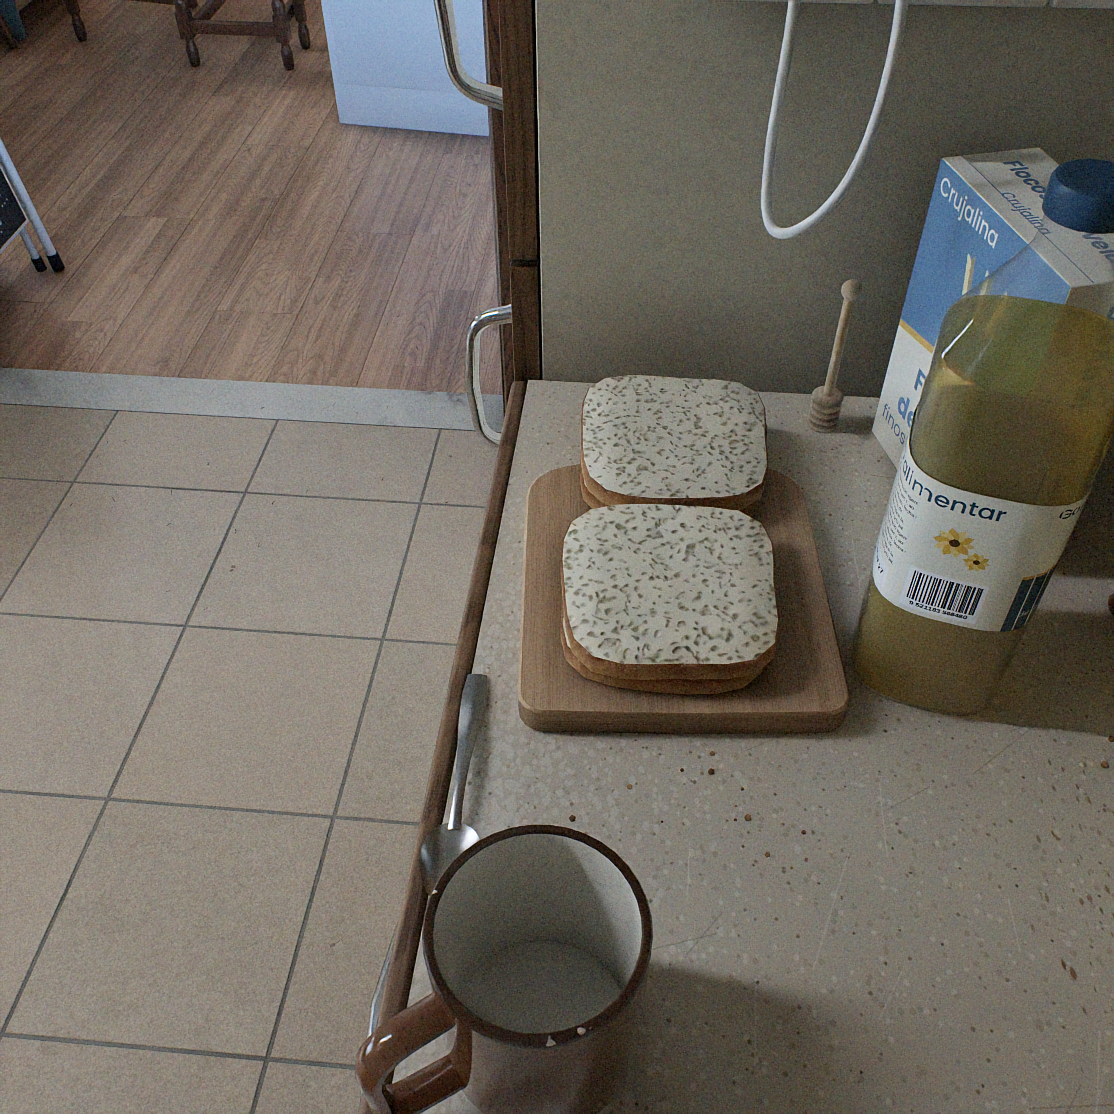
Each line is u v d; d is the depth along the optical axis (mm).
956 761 545
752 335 733
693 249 692
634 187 667
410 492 2038
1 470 2089
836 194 575
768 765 544
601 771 542
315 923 1438
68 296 2523
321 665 1746
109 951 1413
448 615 1820
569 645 561
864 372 745
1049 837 515
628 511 614
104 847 1519
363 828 1537
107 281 2569
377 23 2951
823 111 623
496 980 461
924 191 651
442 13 645
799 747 551
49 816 1555
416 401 2235
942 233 605
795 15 544
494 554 653
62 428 2179
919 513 484
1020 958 474
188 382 2286
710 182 660
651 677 542
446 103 3068
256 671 1738
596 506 643
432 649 1768
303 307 2487
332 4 2941
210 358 2347
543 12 600
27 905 1459
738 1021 455
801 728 553
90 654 1765
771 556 588
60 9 3832
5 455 2121
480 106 3053
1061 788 534
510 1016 450
